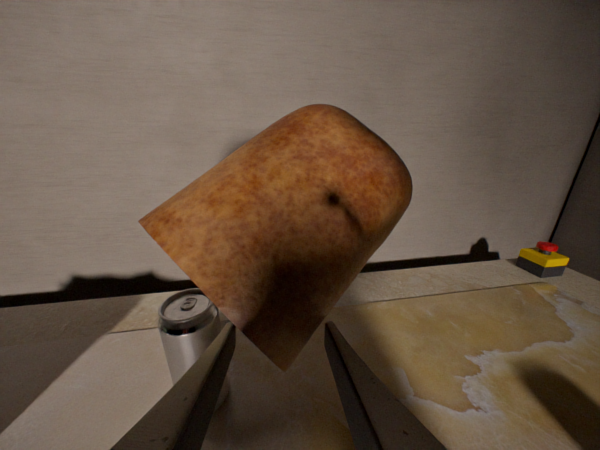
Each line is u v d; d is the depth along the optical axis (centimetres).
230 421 30.8
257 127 60.7
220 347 10.1
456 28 60.7
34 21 47.3
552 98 71.8
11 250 60.8
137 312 50.0
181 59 53.3
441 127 69.0
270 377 36.4
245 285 10.0
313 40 56.3
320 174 12.9
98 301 53.3
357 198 12.9
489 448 28.2
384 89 62.8
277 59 56.4
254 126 60.5
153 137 57.6
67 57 49.9
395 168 14.5
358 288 58.0
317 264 11.1
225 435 29.3
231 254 10.5
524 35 64.2
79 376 36.4
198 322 26.6
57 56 49.6
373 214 13.2
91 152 56.5
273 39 55.0
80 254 64.0
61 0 46.9
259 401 33.1
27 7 46.4
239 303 9.7
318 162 13.2
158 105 55.5
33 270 63.4
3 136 52.6
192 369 8.5
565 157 80.0
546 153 78.2
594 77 71.8
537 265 62.8
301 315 10.6
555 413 31.7
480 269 66.4
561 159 80.0
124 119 55.3
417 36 59.8
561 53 67.6
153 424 6.1
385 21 57.5
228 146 61.1
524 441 28.8
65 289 66.6
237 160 13.3
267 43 55.0
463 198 78.7
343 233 12.1
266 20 53.5
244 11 52.3
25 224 59.3
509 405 32.7
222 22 52.3
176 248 10.5
